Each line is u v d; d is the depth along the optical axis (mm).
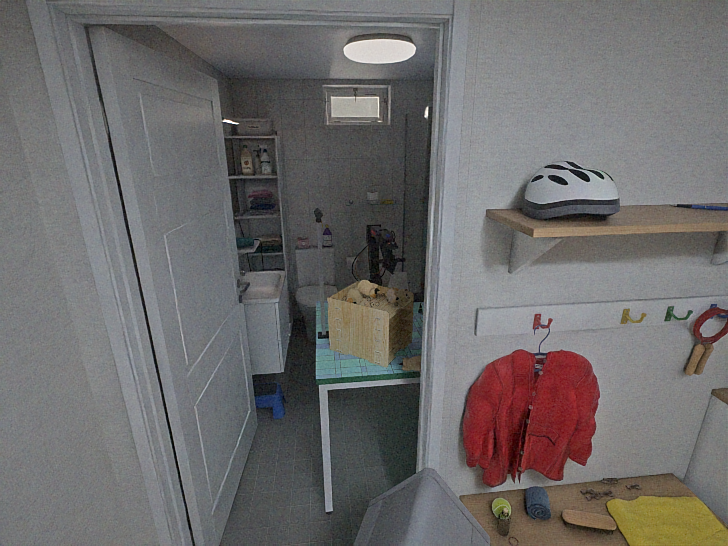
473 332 1263
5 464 858
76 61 941
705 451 1496
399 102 3459
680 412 1479
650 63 1053
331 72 3012
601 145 1111
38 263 982
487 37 987
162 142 1306
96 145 1004
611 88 1063
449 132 1040
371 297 1890
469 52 994
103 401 1194
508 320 1239
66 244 1034
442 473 1443
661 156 1141
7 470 862
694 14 1025
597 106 1074
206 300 1673
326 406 1707
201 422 1592
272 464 2212
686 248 1251
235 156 3216
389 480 2102
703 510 1391
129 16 924
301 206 3655
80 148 957
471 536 1071
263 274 2817
